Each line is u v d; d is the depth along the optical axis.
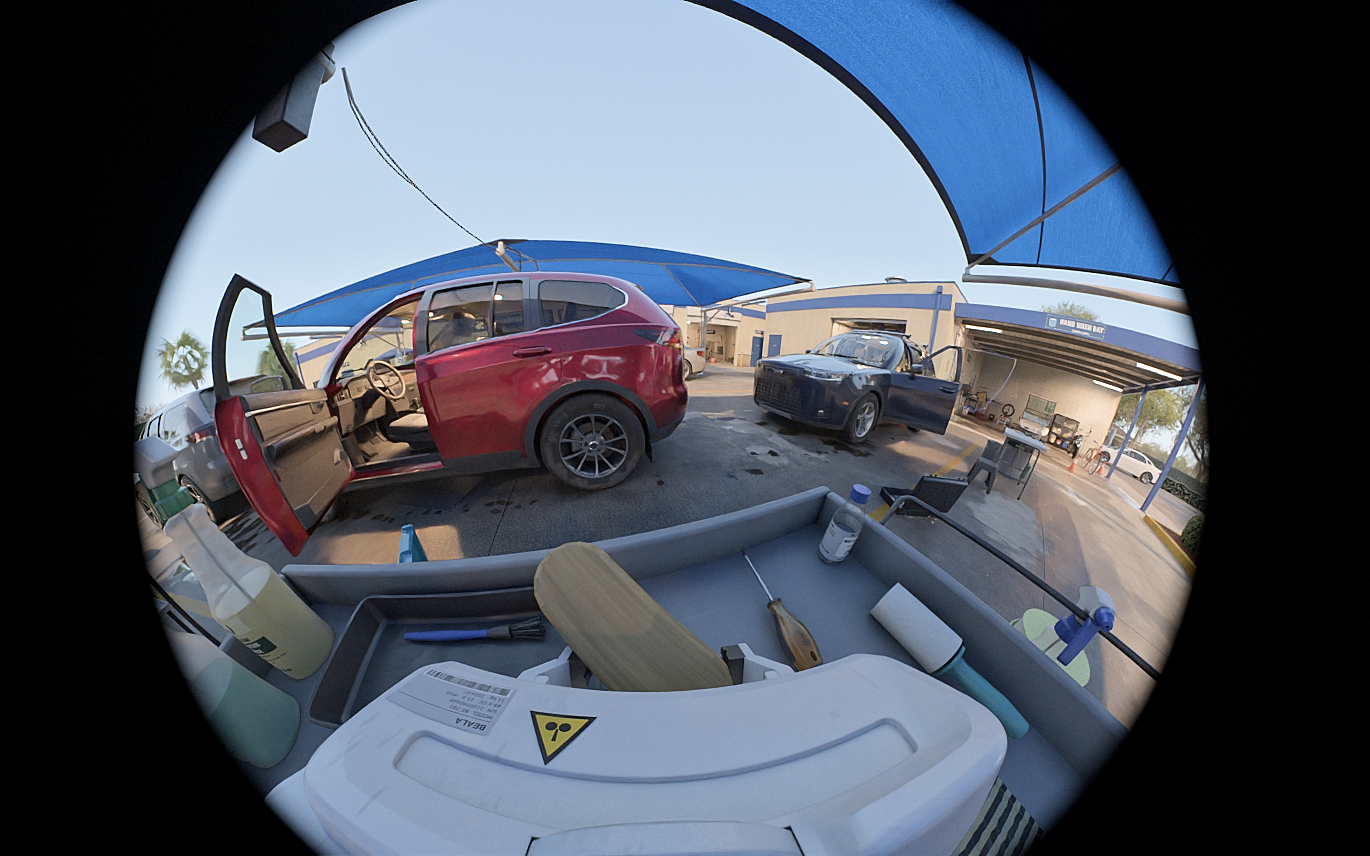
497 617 0.216
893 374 2.531
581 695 0.062
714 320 13.251
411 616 0.178
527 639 0.202
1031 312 2.122
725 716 0.053
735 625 0.236
